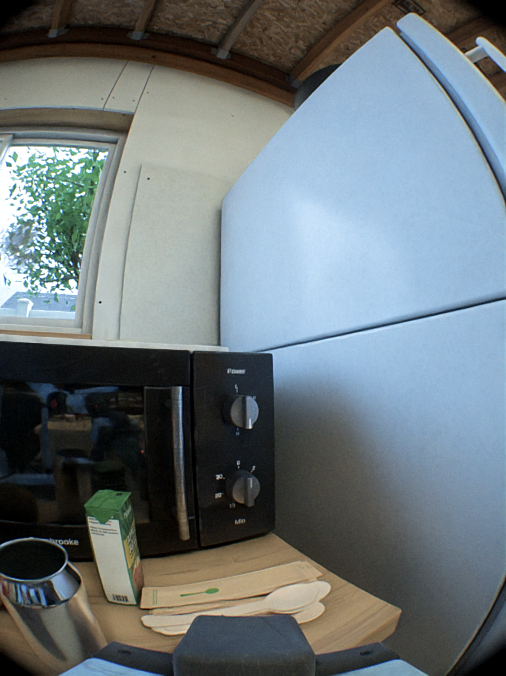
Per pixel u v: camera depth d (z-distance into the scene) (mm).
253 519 343
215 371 351
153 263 743
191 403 341
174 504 302
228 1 668
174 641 145
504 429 180
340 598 204
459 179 218
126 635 140
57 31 541
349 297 368
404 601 217
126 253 723
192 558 295
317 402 413
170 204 787
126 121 811
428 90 222
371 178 328
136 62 795
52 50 607
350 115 350
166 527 292
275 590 208
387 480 288
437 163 238
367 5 574
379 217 321
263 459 363
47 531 226
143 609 184
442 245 246
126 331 689
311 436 418
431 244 258
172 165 818
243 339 640
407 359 285
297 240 476
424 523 232
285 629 51
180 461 273
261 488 355
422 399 264
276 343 521
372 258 333
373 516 295
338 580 237
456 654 112
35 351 258
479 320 212
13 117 603
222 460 338
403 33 227
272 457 369
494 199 187
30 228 724
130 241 720
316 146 428
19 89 556
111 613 167
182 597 198
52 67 617
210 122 912
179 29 818
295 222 483
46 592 89
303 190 463
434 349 256
